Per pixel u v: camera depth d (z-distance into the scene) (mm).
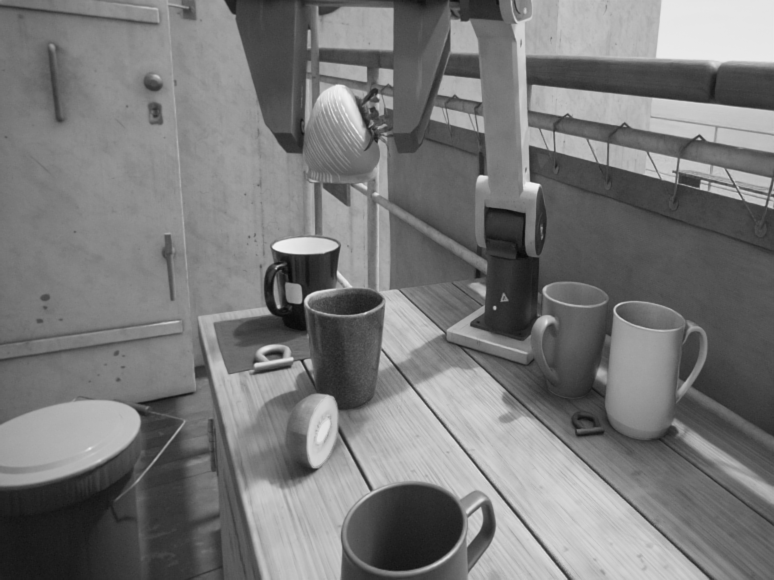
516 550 473
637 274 896
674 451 630
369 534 390
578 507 528
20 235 1879
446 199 1442
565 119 964
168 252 2063
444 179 1445
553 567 460
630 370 623
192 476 1846
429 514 404
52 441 1279
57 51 1839
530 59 931
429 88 337
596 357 697
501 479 554
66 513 1237
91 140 1935
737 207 725
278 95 325
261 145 2459
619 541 493
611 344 650
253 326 813
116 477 1299
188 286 2407
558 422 657
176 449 1962
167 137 2058
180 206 2125
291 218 2592
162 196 2086
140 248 2079
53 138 1877
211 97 2316
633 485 564
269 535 463
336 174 341
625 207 897
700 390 820
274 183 2520
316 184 2020
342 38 2562
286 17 334
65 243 1951
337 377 621
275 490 512
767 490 577
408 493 401
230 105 2361
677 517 527
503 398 695
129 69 1955
